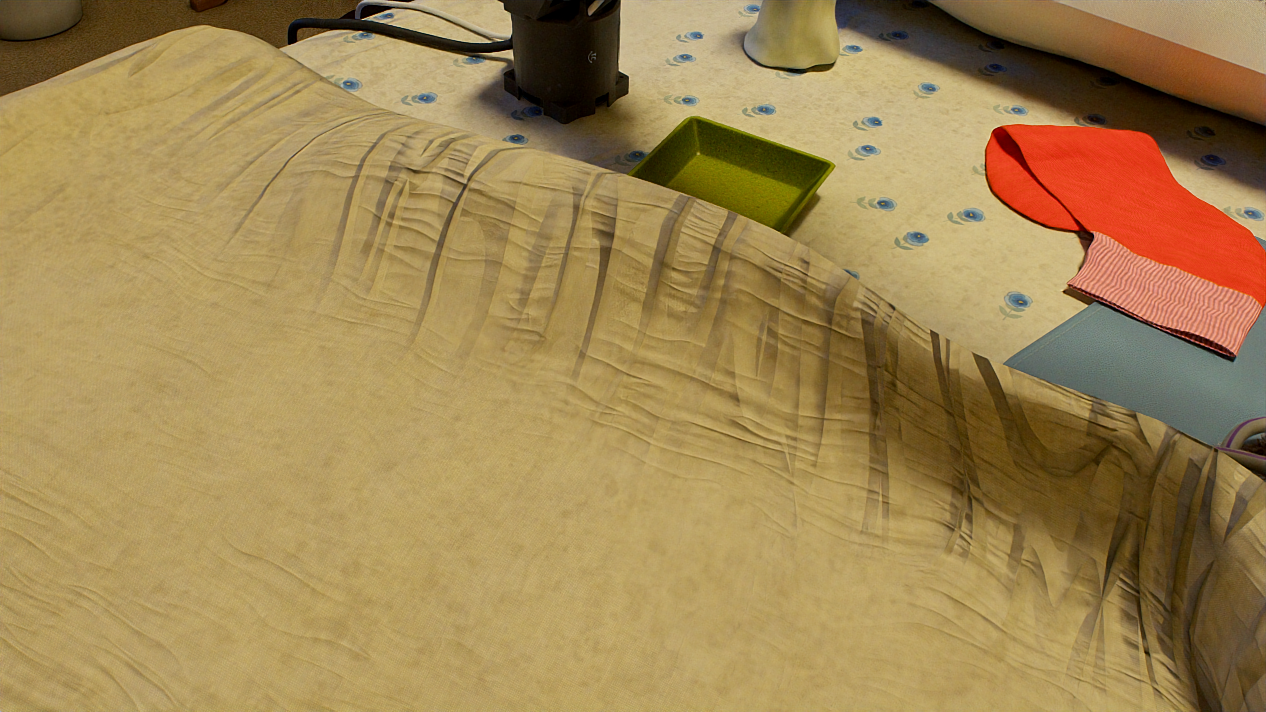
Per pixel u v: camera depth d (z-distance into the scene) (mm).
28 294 438
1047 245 519
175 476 371
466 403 399
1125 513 334
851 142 581
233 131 533
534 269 416
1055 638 334
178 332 424
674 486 374
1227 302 483
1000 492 354
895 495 365
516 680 319
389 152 460
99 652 321
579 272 409
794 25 616
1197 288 490
